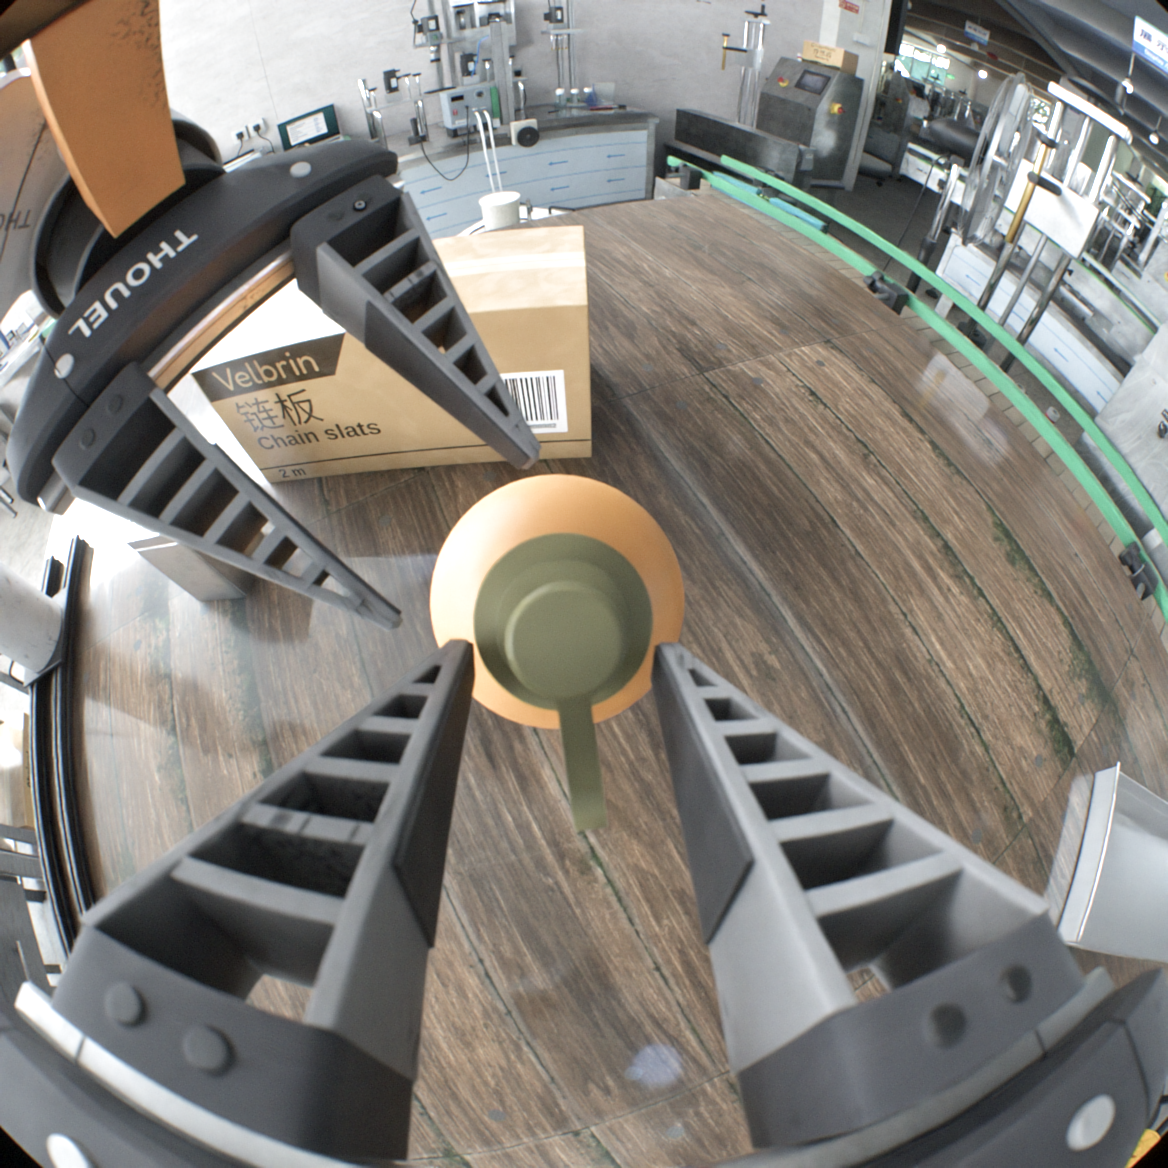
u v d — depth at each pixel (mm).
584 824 79
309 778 54
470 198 1915
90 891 224
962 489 423
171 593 384
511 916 266
